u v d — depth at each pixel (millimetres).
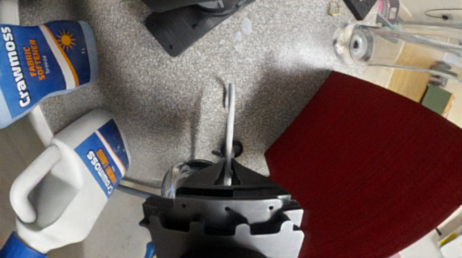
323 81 173
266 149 246
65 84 112
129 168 300
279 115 208
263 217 53
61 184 115
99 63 164
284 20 135
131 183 337
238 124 220
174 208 55
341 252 64
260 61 167
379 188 63
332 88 152
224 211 54
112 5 118
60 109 192
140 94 196
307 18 129
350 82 125
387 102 77
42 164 86
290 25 137
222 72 177
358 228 63
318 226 96
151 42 154
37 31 53
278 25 139
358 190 80
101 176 173
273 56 162
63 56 96
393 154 62
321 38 140
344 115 123
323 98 163
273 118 212
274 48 156
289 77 175
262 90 188
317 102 172
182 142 244
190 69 176
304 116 189
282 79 178
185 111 211
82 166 135
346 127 116
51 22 67
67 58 102
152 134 238
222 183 112
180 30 139
